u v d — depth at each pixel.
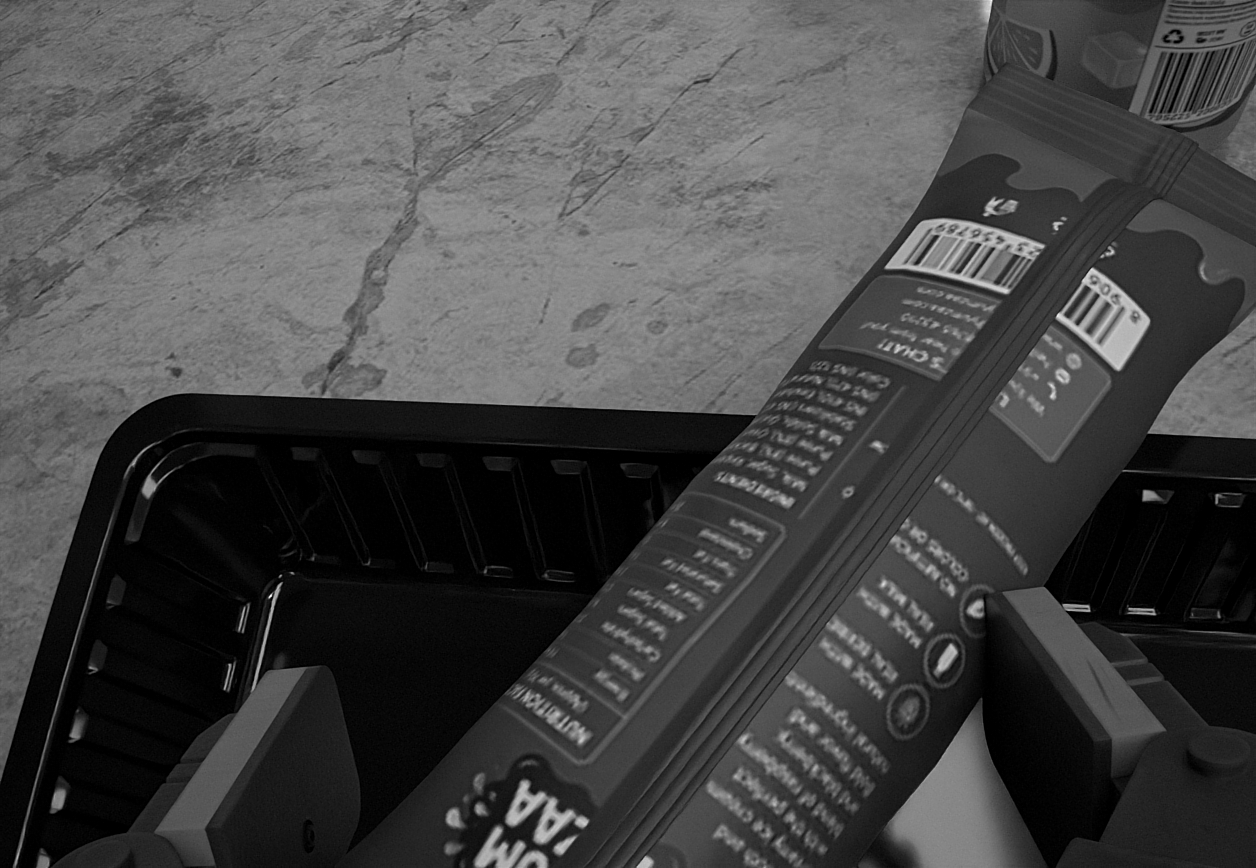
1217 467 0.184
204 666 0.228
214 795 0.104
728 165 0.282
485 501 0.219
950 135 0.278
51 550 0.258
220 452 0.217
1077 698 0.101
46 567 0.256
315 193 0.296
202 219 0.298
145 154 0.312
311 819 0.121
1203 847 0.076
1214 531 0.192
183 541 0.222
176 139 0.313
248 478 0.222
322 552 0.242
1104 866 0.069
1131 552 0.200
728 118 0.289
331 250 0.286
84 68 0.334
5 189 0.315
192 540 0.225
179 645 0.222
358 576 0.242
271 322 0.279
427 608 0.238
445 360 0.267
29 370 0.283
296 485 0.224
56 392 0.279
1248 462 0.183
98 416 0.273
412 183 0.293
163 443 0.215
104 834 0.199
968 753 0.211
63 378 0.280
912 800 0.209
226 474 0.222
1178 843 0.077
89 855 0.091
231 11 0.336
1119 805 0.083
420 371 0.266
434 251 0.282
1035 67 0.247
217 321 0.281
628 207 0.280
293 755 0.118
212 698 0.226
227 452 0.217
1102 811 0.095
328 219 0.291
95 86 0.329
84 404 0.276
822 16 0.301
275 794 0.112
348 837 0.132
